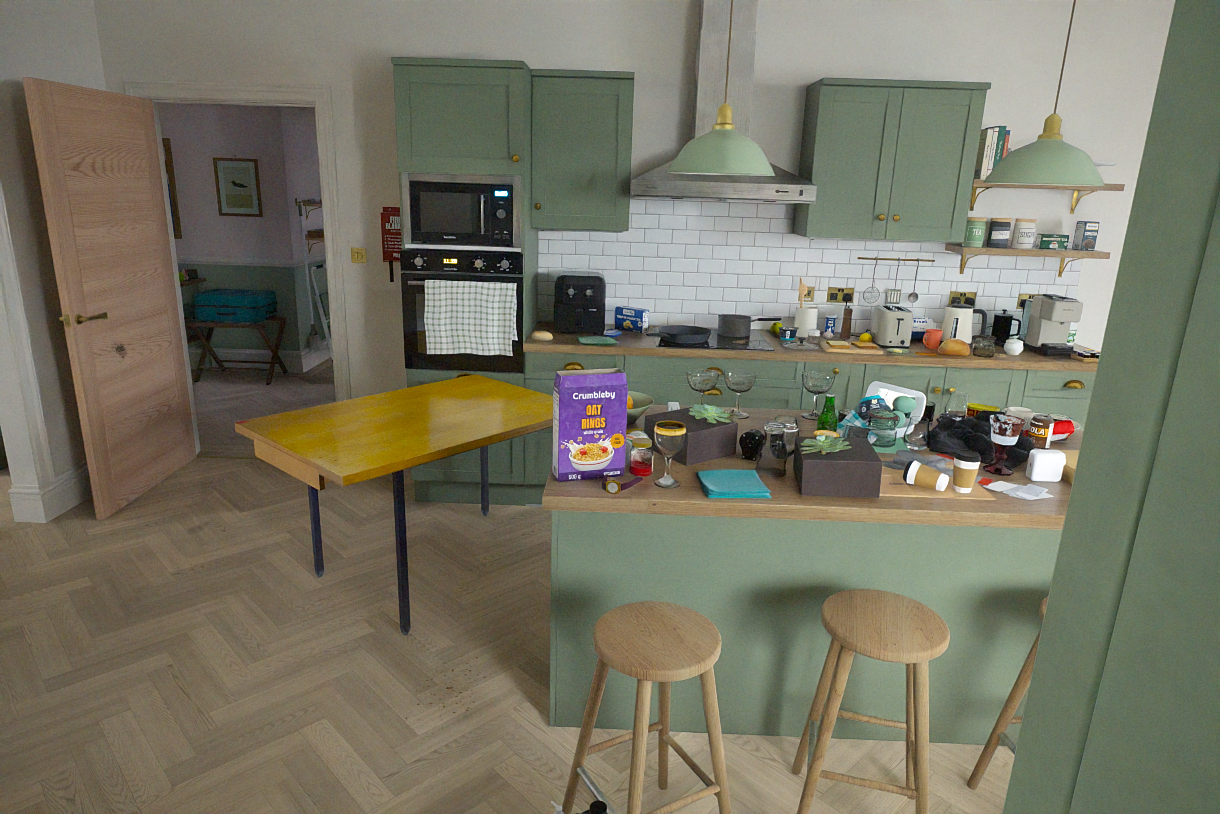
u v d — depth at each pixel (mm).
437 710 2560
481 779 2272
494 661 2829
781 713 2466
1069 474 2202
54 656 2776
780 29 3990
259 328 6264
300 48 4071
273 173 6359
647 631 1882
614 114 3814
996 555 2295
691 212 4248
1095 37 3965
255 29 4050
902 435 2554
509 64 3492
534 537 3820
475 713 2551
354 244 4349
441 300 3731
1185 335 106
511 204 3696
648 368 3898
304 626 3009
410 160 3638
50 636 2893
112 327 3866
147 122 4117
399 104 3570
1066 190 4176
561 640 2411
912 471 2109
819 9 3959
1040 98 4051
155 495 4166
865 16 3963
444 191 3687
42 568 3377
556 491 2025
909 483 2139
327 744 2391
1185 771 103
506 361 3873
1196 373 103
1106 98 4043
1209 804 98
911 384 3888
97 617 3024
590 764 2344
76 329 3599
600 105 3804
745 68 3812
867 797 2251
